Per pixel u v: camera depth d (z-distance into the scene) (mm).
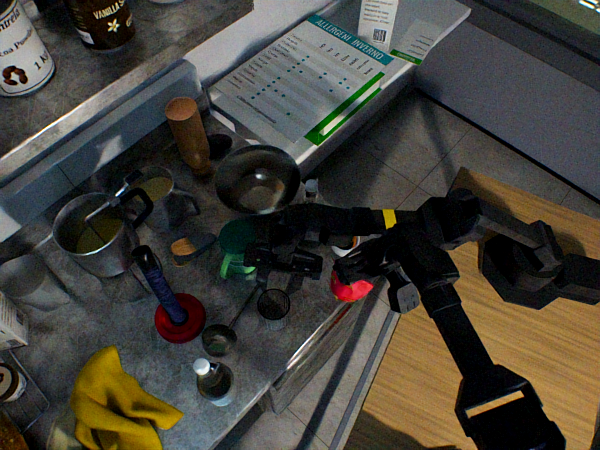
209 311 983
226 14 751
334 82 1204
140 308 985
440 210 848
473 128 2423
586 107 1840
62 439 851
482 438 521
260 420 1699
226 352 895
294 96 1177
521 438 517
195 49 1102
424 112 2477
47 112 632
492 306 1041
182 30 720
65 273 1025
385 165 2295
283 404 1461
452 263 679
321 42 1285
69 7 630
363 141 2371
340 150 2272
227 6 751
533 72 1905
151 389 901
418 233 703
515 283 1042
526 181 2253
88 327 963
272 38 1309
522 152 2309
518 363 976
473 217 782
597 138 1896
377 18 1268
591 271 1027
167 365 925
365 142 2368
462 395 556
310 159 2063
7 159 600
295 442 1661
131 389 896
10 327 870
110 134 1002
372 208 2168
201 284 1014
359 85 1199
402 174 2268
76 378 883
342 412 1715
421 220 822
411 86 2520
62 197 1030
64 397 890
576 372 965
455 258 1102
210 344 936
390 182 2243
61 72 673
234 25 1155
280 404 1398
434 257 677
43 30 723
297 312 984
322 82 1204
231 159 1098
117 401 863
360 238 1074
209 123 1250
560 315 1030
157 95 1040
